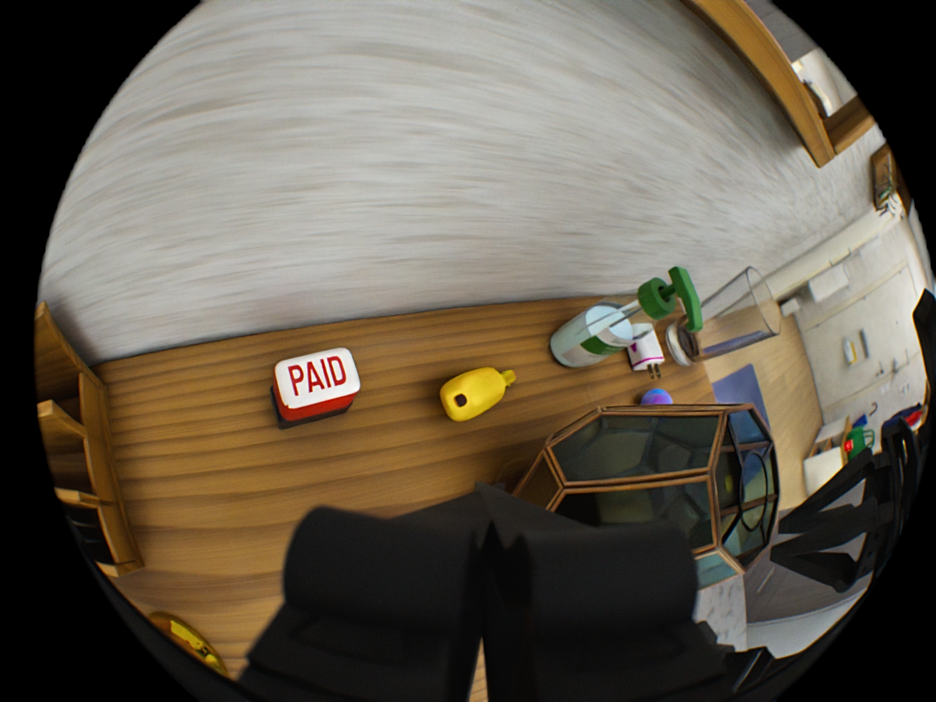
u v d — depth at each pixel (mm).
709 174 253
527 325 396
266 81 96
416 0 86
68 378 128
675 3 92
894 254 1957
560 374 394
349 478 271
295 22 76
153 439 202
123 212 105
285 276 228
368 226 214
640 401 437
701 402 499
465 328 362
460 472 313
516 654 60
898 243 1836
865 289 2503
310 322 303
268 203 162
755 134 201
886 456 118
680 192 275
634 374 447
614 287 470
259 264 204
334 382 222
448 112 150
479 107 152
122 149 74
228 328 256
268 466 245
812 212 387
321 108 123
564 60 132
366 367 307
